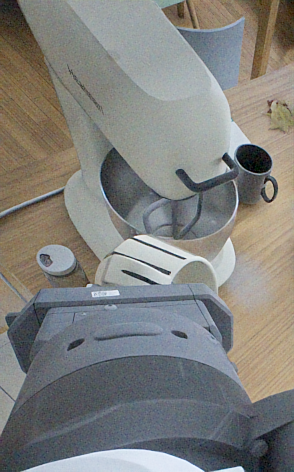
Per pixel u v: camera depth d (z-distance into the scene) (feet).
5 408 4.126
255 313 2.264
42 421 0.267
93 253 2.045
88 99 1.308
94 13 1.144
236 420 0.321
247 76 7.333
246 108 2.838
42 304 0.548
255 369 2.141
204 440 0.294
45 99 5.614
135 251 0.835
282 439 0.321
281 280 2.411
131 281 0.719
